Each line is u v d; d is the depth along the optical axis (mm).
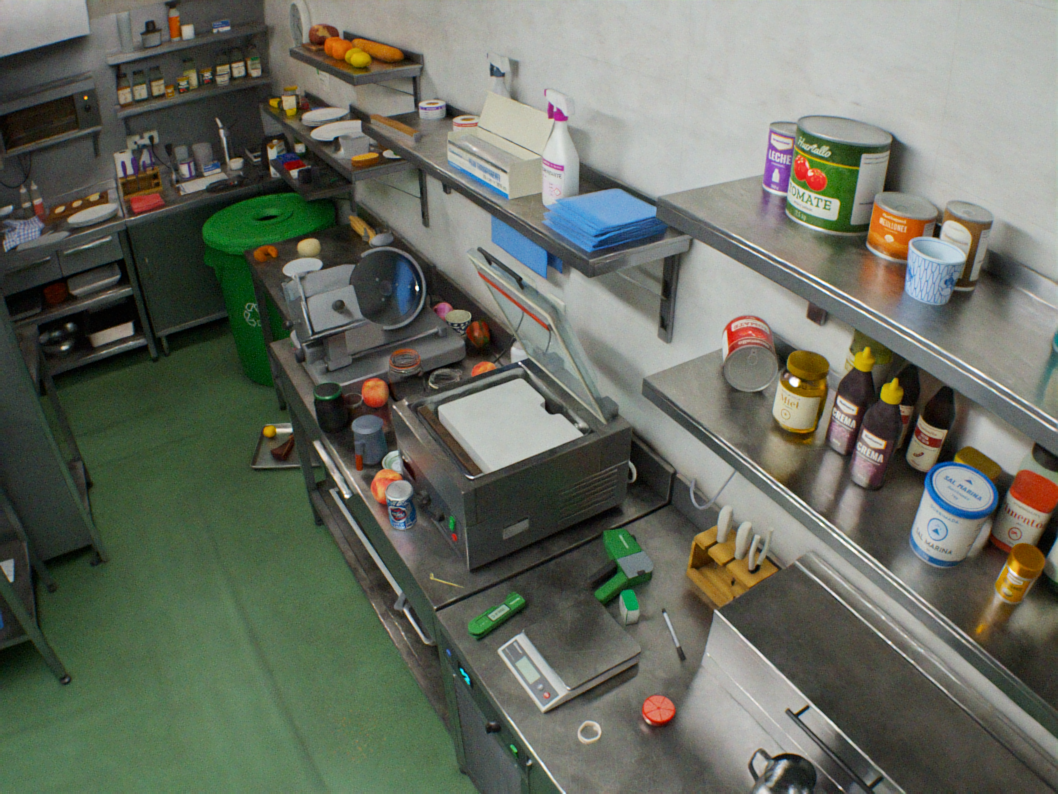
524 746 1467
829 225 1136
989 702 1250
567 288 2197
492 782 1903
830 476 1222
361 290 2531
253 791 2170
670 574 1826
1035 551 960
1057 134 884
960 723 1224
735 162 1478
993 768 1134
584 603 1697
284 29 3946
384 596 2629
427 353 2503
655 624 1702
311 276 2446
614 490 1960
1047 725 830
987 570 1032
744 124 1421
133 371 4177
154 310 4110
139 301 4027
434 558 1874
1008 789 1094
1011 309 955
